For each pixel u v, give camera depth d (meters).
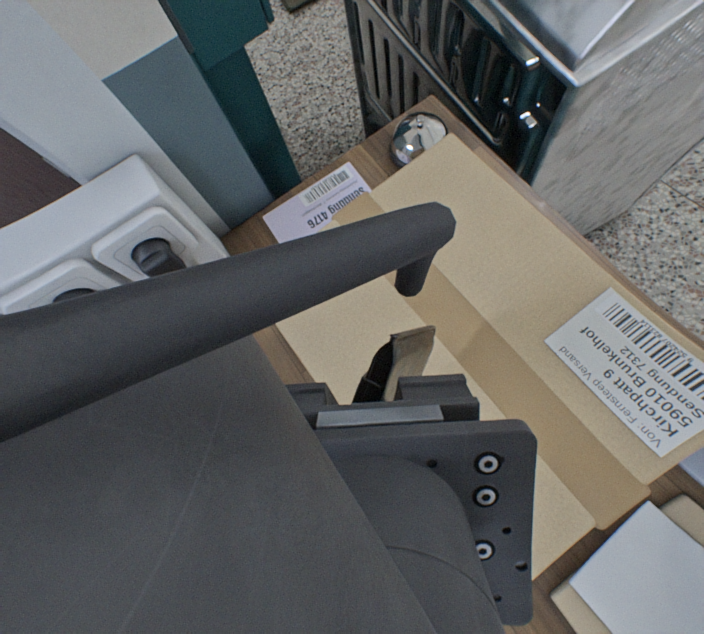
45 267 0.389
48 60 0.333
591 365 0.335
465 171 0.407
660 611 0.392
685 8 0.556
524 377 0.339
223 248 0.559
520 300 0.360
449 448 0.122
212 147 0.467
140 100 0.383
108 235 0.398
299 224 0.576
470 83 0.775
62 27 0.324
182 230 0.436
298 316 0.383
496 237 0.381
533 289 0.361
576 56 0.535
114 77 0.358
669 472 0.427
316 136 1.681
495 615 0.095
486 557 0.134
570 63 0.546
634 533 0.407
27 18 0.316
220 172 0.501
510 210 0.387
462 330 0.358
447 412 0.137
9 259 0.391
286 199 0.593
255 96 0.814
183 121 0.422
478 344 0.352
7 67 0.328
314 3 1.915
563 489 0.311
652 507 0.411
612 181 1.001
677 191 1.401
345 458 0.123
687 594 0.394
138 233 0.405
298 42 1.857
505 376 0.341
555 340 0.344
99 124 0.379
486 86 0.736
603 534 0.418
